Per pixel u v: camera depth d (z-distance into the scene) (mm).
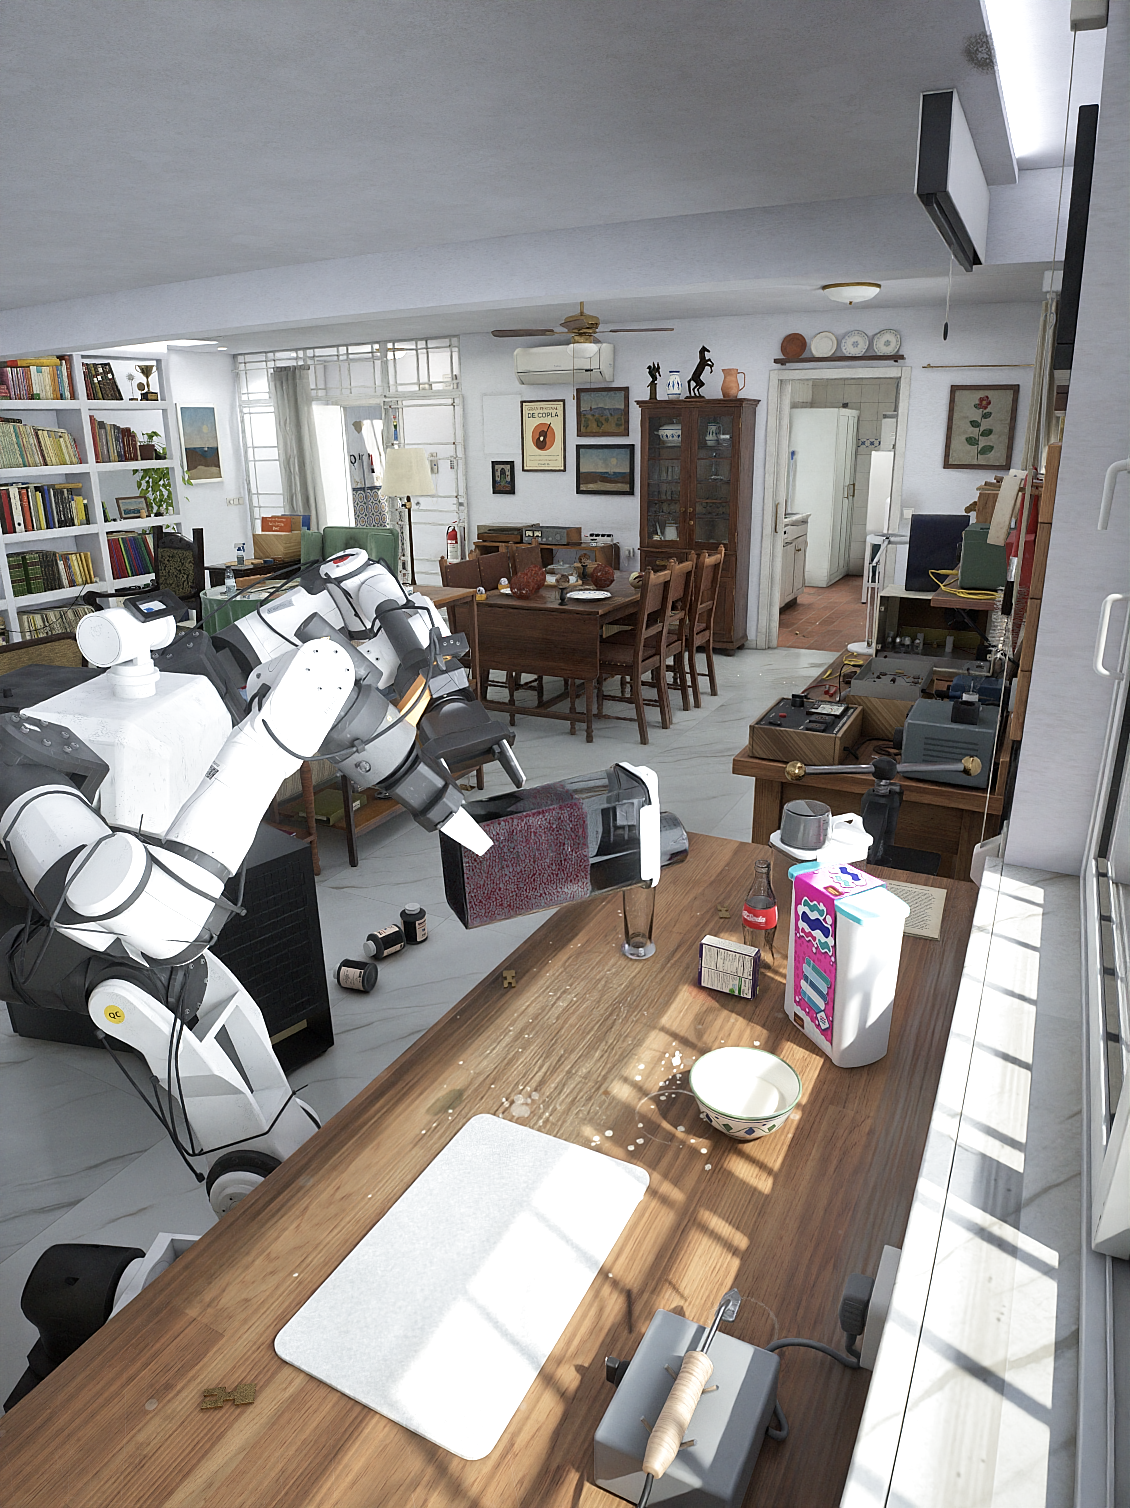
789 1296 866
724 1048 1135
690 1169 1026
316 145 2462
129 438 7495
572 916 1579
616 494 7642
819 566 10436
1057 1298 641
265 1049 1396
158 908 797
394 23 1722
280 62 1889
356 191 2951
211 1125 1334
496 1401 765
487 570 5942
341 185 2873
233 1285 882
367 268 4258
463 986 2957
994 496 2350
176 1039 1249
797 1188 996
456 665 984
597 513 7794
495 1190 994
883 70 1966
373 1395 770
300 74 1959
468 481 8265
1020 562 1247
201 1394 773
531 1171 1020
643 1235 940
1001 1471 528
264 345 8388
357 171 2724
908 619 3361
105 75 1905
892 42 1816
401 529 11903
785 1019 1291
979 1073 881
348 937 3254
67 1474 703
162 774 1106
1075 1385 577
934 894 1624
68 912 788
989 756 2119
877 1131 1076
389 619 1206
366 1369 794
